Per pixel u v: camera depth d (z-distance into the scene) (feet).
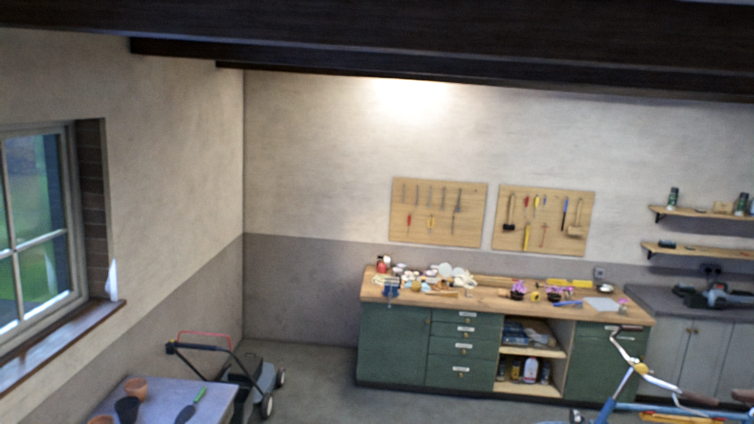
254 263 15.127
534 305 12.731
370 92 13.691
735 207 13.840
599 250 14.375
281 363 14.437
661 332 13.061
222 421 8.180
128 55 7.975
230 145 13.190
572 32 4.074
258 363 12.603
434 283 13.596
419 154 14.022
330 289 15.181
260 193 14.586
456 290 13.374
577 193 13.950
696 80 7.612
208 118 11.523
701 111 13.281
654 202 13.944
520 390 13.239
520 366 14.458
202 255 11.831
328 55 7.856
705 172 13.660
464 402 13.177
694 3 3.966
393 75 11.495
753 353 13.045
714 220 13.963
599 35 4.067
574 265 14.523
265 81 13.794
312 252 14.926
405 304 12.591
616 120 13.471
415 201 14.163
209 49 7.946
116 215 7.999
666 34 4.034
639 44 4.065
